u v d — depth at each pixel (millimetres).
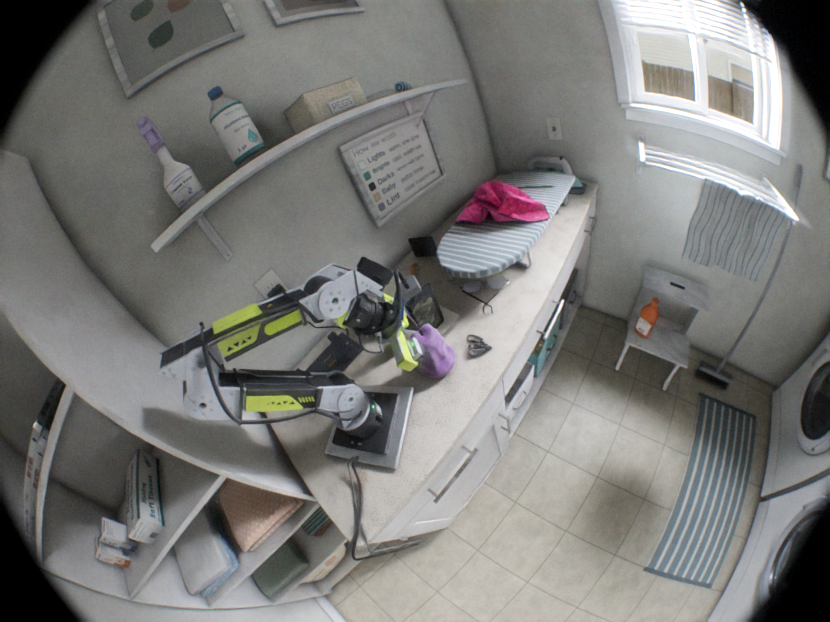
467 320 676
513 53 696
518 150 1108
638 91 524
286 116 467
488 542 883
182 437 299
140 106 219
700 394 822
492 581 735
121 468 346
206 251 501
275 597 547
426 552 930
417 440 505
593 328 1420
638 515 660
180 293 476
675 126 465
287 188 603
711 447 622
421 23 603
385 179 809
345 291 375
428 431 511
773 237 217
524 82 790
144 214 347
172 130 316
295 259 697
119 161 244
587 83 615
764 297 411
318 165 639
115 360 240
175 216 411
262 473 438
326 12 380
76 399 242
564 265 704
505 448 1038
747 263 357
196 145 380
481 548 872
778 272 331
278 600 540
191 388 238
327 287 350
